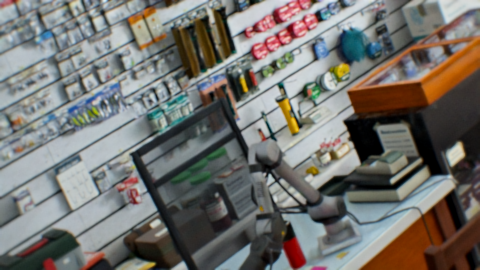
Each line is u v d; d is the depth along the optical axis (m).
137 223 4.554
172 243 4.290
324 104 5.331
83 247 4.352
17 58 4.201
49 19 4.259
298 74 5.225
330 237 3.099
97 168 4.438
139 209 4.550
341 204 3.065
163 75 4.688
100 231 4.412
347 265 2.956
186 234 3.535
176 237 3.498
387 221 3.143
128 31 4.570
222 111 3.706
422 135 3.340
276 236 2.808
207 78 4.842
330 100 5.362
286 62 5.099
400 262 3.131
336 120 5.381
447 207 3.411
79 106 4.328
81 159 4.348
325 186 3.626
